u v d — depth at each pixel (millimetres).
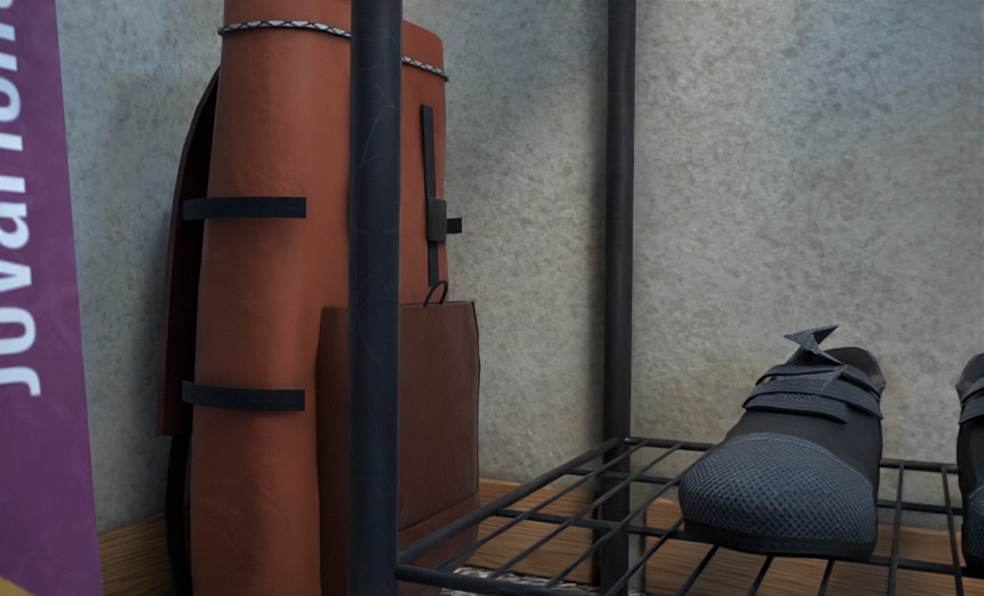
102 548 676
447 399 688
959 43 710
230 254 608
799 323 761
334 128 621
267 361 592
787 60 762
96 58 677
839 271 748
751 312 777
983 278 705
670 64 803
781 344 767
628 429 796
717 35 786
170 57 744
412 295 698
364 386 431
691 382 798
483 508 549
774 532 412
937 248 718
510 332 868
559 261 847
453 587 425
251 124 602
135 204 713
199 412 618
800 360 562
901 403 730
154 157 730
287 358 595
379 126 429
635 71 815
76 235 664
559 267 847
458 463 707
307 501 603
